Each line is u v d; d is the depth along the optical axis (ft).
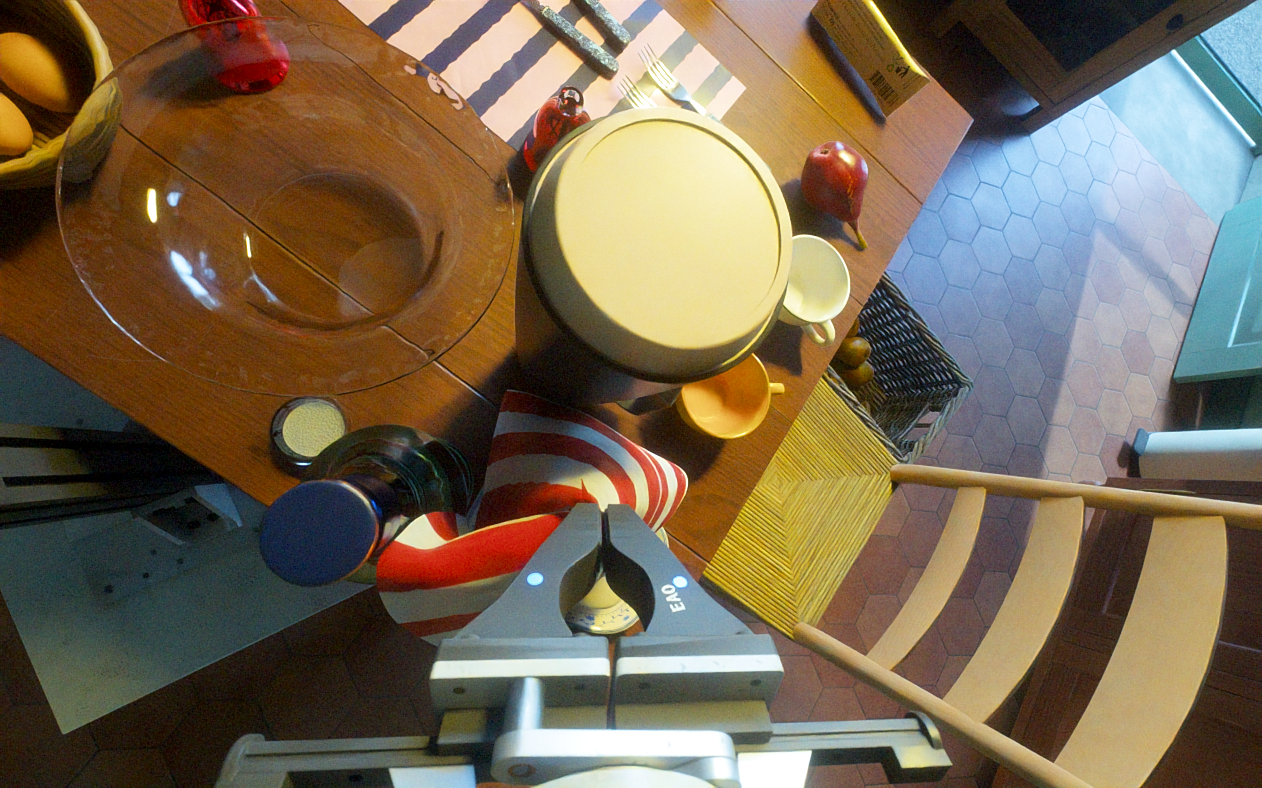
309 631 3.397
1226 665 3.703
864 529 2.999
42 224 1.253
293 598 2.095
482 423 1.489
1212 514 1.829
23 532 1.882
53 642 1.868
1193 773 3.505
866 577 4.669
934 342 4.197
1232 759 3.406
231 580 2.043
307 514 0.503
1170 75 7.061
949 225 5.516
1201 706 3.674
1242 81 7.569
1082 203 6.189
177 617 1.979
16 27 1.271
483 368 1.510
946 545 2.564
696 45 1.867
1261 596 3.787
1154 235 6.511
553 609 0.493
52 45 1.218
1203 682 1.616
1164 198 6.669
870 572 4.687
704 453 1.677
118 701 1.899
